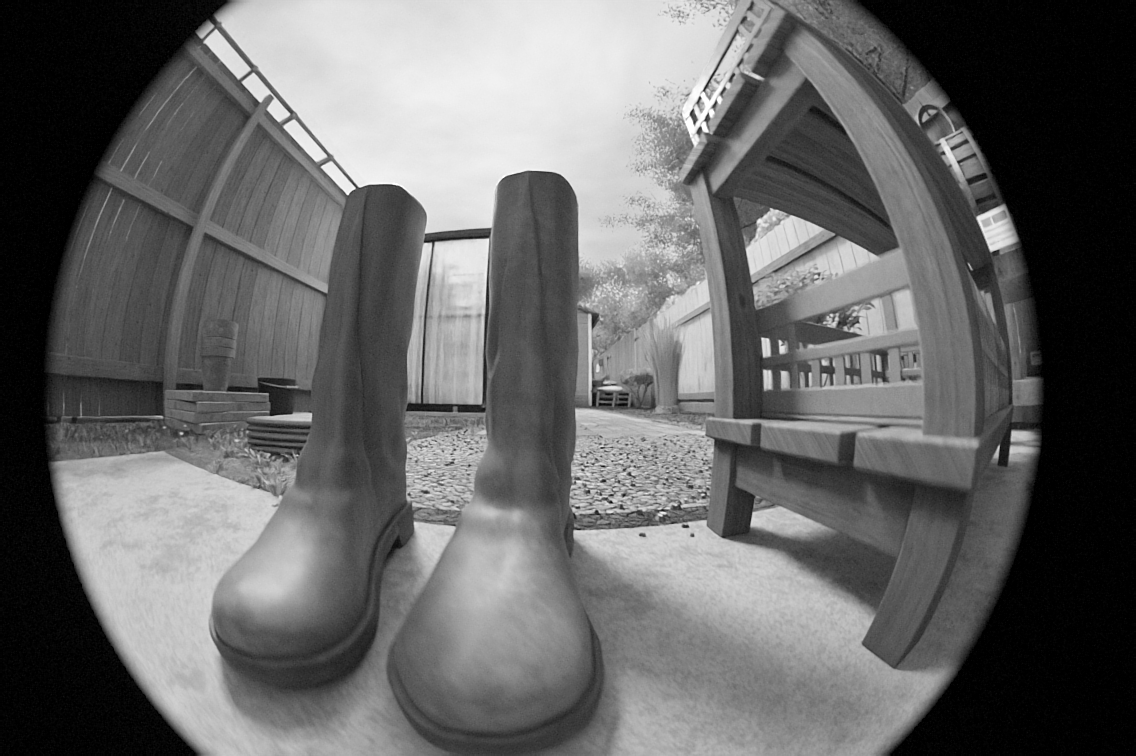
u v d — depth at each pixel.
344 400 0.212
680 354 3.490
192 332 0.921
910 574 0.055
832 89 0.064
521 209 0.234
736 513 0.279
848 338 0.303
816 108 0.137
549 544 0.168
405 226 0.259
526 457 0.210
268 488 0.342
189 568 0.105
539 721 0.070
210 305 1.036
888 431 0.103
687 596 0.187
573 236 0.261
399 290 0.267
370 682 0.095
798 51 0.065
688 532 0.307
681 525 0.327
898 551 0.072
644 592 0.202
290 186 1.482
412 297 0.299
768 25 0.065
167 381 0.711
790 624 0.120
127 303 0.397
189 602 0.073
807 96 0.099
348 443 0.211
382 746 0.056
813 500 0.161
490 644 0.094
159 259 0.559
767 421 0.238
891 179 0.060
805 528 0.252
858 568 0.141
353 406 0.219
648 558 0.258
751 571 0.201
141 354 0.549
